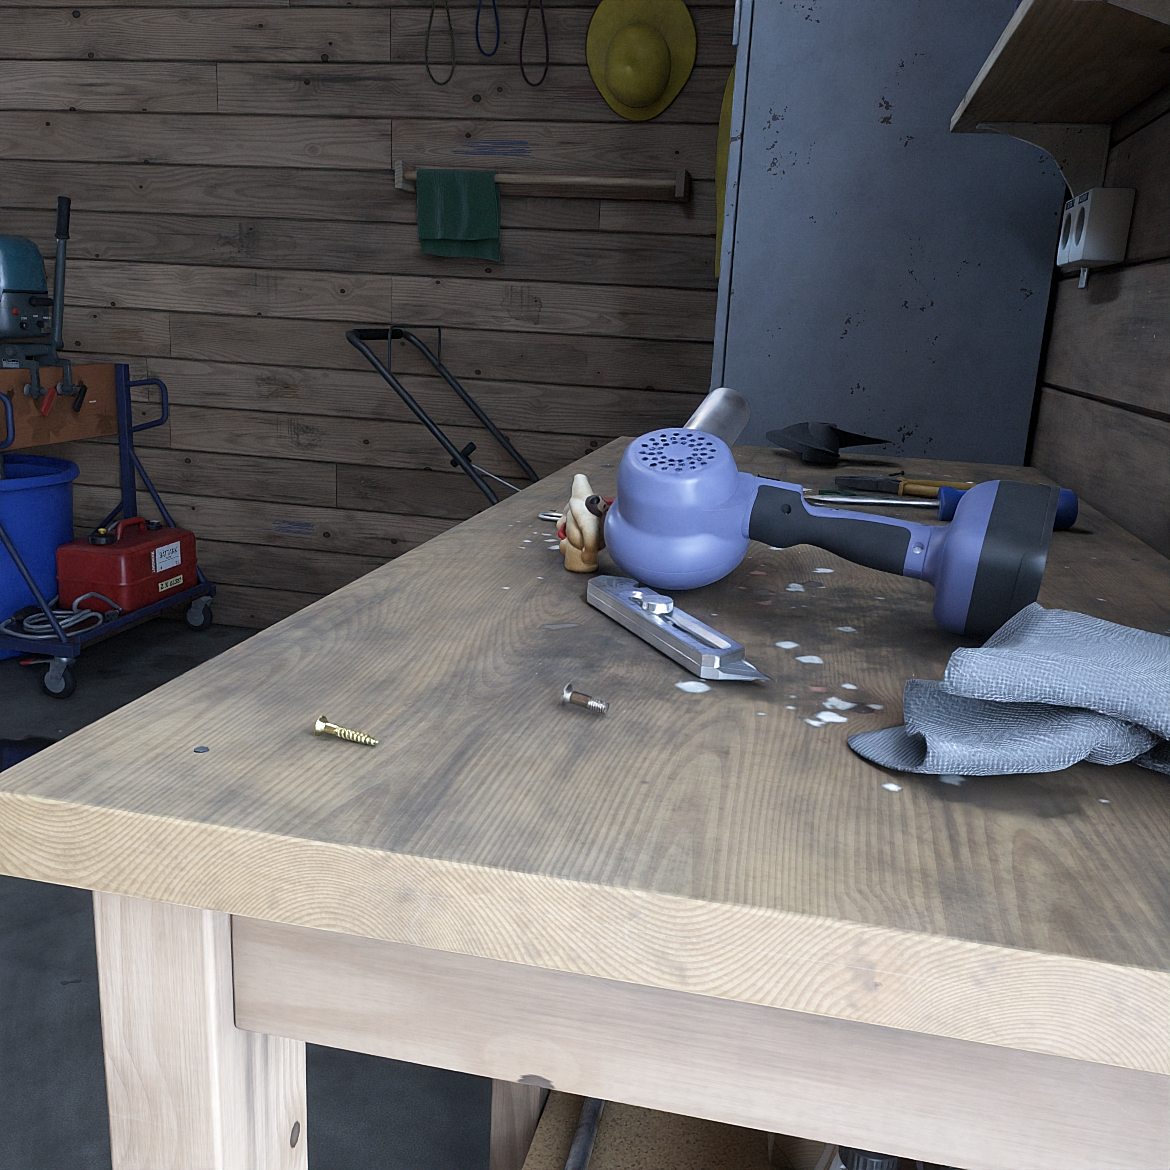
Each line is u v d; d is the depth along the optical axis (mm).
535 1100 1023
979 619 569
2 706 2725
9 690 2834
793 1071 361
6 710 2701
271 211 3125
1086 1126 344
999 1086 347
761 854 343
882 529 594
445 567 695
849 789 395
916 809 381
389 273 3099
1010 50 927
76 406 2980
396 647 529
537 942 328
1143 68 964
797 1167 975
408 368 3150
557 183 2849
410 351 3137
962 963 301
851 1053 355
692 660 509
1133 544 901
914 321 1461
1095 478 1137
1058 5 794
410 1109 1438
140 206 3204
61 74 3158
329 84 3004
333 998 393
